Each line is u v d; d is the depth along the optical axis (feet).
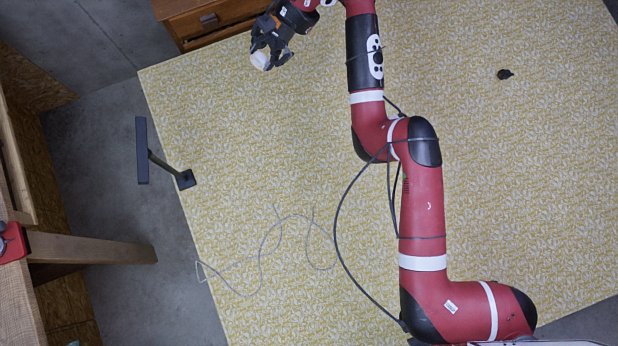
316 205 4.567
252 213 4.563
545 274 4.378
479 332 2.978
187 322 6.925
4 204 3.785
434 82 4.830
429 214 2.990
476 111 4.750
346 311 4.340
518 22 4.963
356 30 3.389
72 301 6.506
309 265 4.440
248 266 4.450
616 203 4.513
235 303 4.376
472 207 4.532
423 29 4.967
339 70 4.881
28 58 6.339
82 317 6.601
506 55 4.881
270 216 4.552
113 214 7.310
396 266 4.422
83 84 7.456
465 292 3.054
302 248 4.477
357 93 3.441
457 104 4.771
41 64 6.569
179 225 7.250
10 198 3.901
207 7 5.012
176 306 6.979
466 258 4.425
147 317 6.952
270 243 4.494
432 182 3.007
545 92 4.781
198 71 4.911
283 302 4.369
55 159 7.530
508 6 5.007
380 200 4.566
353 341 4.279
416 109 4.768
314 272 4.425
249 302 4.375
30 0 5.386
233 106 4.815
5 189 3.877
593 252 4.414
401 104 4.783
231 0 5.055
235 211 4.570
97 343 6.728
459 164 4.630
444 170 4.620
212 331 6.889
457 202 4.546
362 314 4.331
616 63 4.836
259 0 5.257
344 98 4.810
